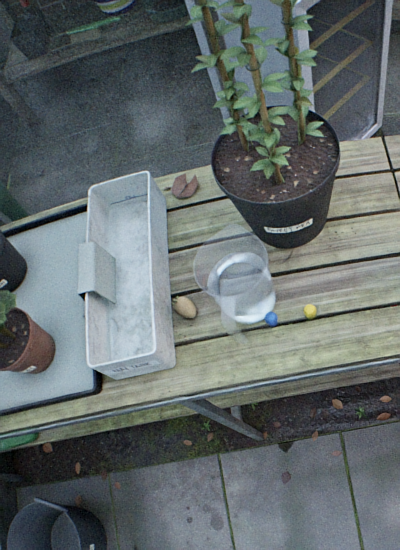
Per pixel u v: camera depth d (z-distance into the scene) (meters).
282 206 0.639
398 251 0.822
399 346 0.792
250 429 1.343
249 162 0.655
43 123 1.794
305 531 1.511
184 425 1.563
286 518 1.517
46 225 0.813
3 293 0.608
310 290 0.807
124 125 1.783
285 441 1.561
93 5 1.580
